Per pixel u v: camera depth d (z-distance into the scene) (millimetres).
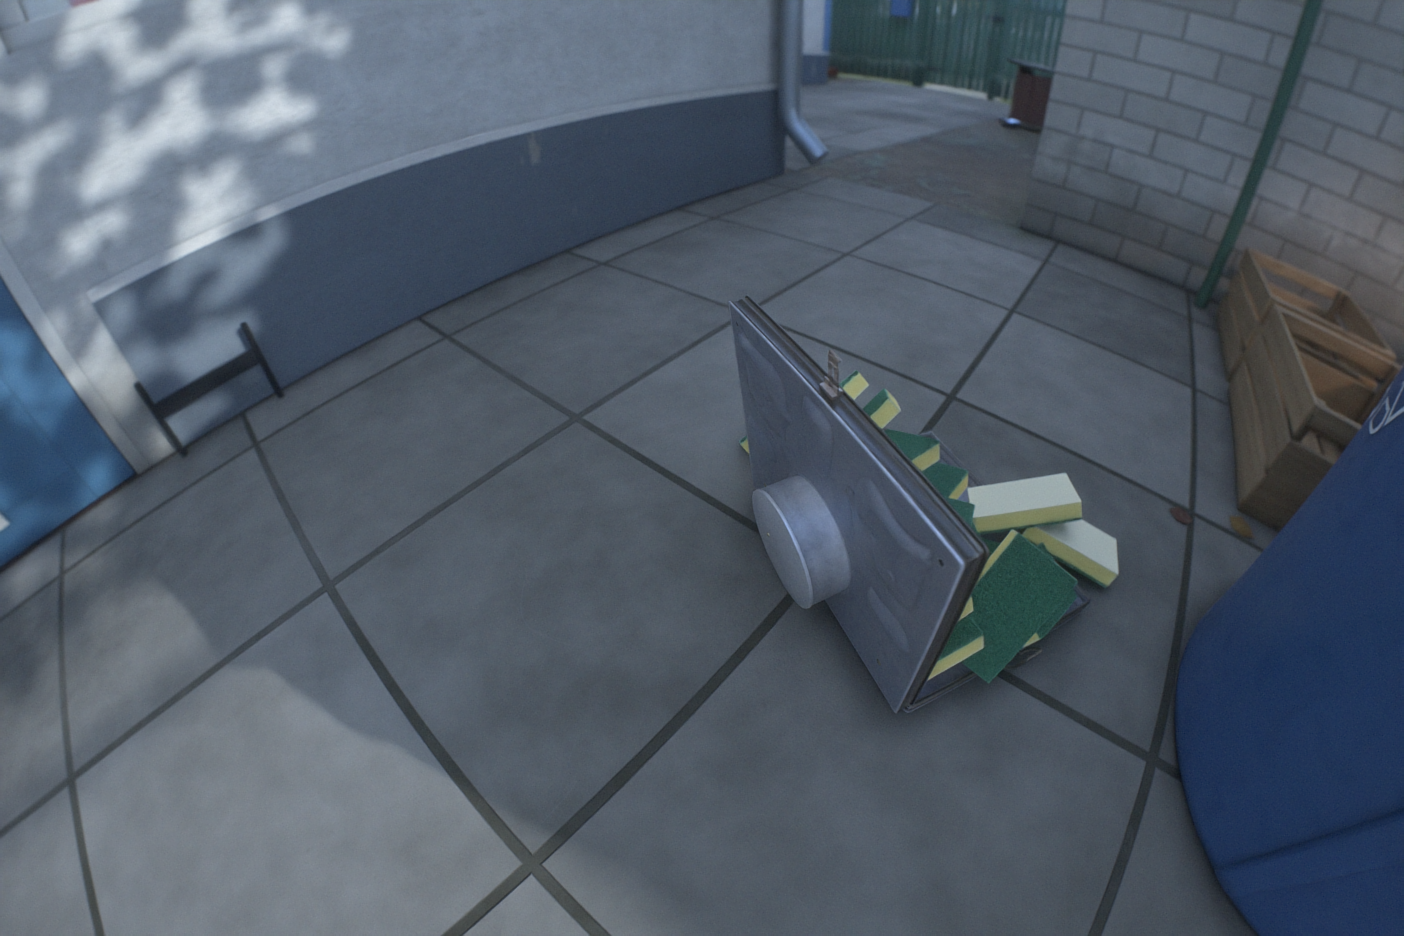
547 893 426
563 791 505
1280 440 647
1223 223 1250
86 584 668
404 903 405
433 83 1050
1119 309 1295
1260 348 857
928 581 369
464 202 1266
